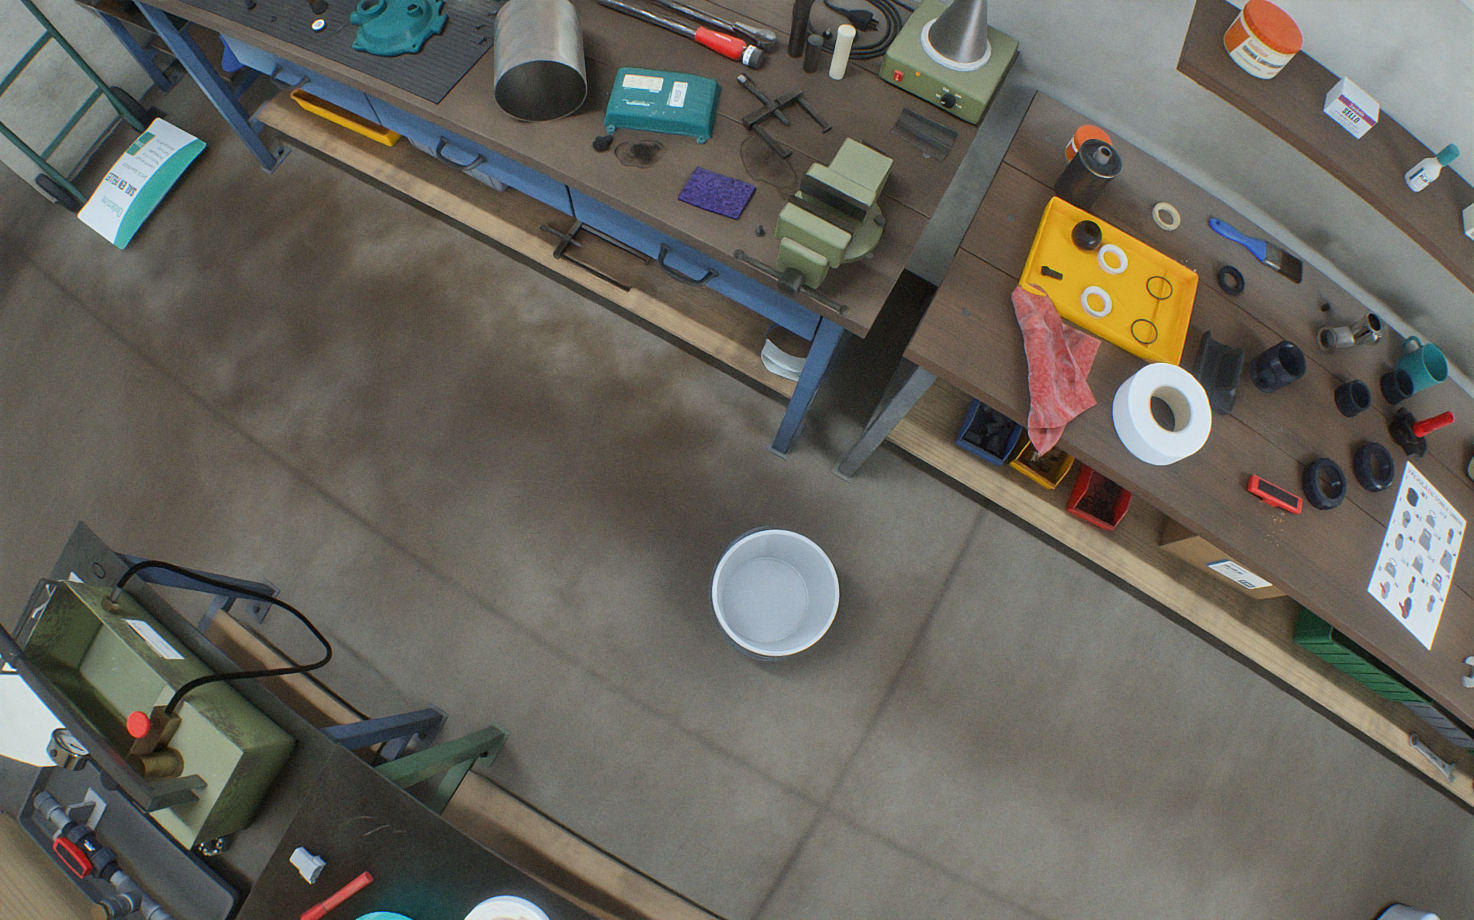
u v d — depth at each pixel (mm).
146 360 2061
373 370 2045
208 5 1303
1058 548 1917
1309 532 1069
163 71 2367
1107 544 1703
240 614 1868
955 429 1776
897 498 1953
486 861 956
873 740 1797
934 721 1807
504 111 1157
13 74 1650
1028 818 1737
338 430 2001
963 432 1720
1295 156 1062
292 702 1607
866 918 1680
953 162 1181
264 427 2003
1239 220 1223
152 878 1039
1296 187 1112
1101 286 1176
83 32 1958
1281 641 1632
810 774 1777
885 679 1835
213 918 1027
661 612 1880
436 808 1569
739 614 1874
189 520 1933
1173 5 982
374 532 1929
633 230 1300
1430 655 1007
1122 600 1879
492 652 1852
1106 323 1159
